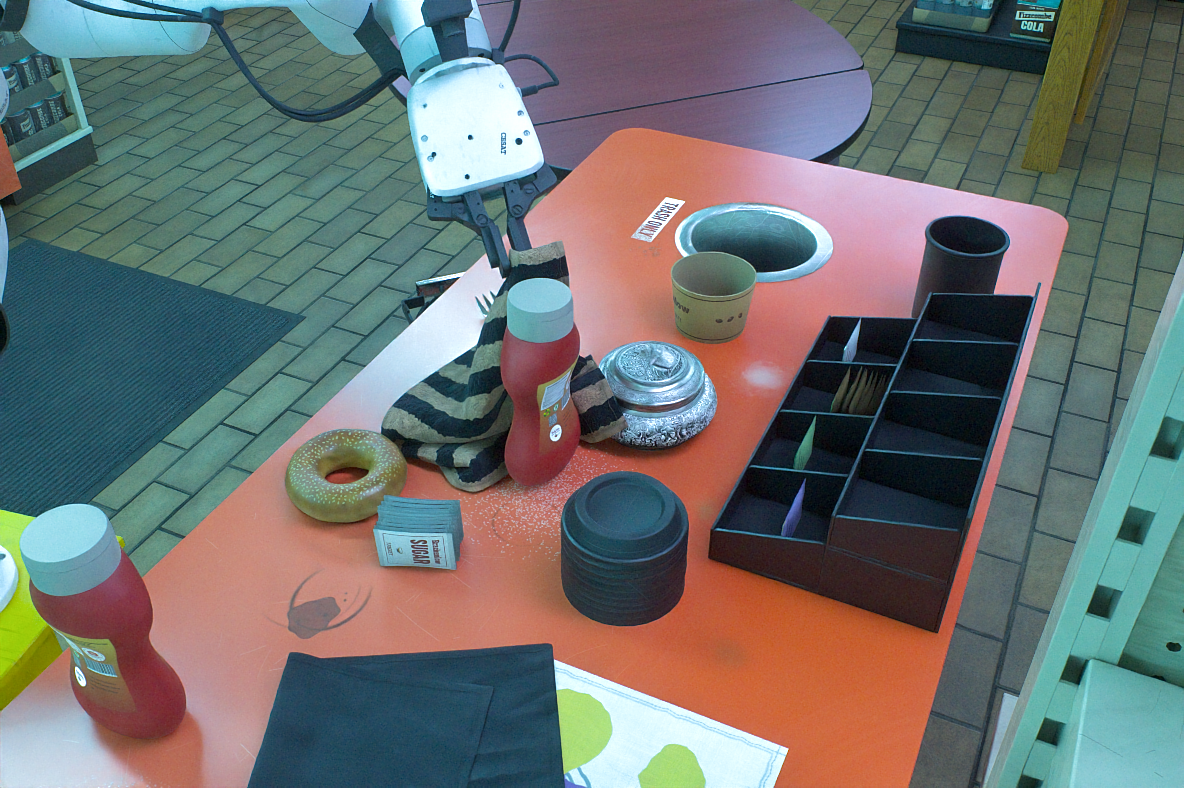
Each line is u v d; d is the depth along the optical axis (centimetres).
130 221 313.7
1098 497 54.0
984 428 94.6
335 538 94.9
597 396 101.3
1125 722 53.1
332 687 82.2
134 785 76.6
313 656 83.7
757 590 90.4
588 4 231.4
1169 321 45.9
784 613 88.5
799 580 90.0
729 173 147.0
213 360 261.9
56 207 319.9
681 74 202.8
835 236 134.3
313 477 95.9
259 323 273.7
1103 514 51.5
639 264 129.3
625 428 100.9
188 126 361.8
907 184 144.6
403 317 276.6
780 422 103.6
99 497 226.3
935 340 101.7
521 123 95.0
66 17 98.6
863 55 409.0
